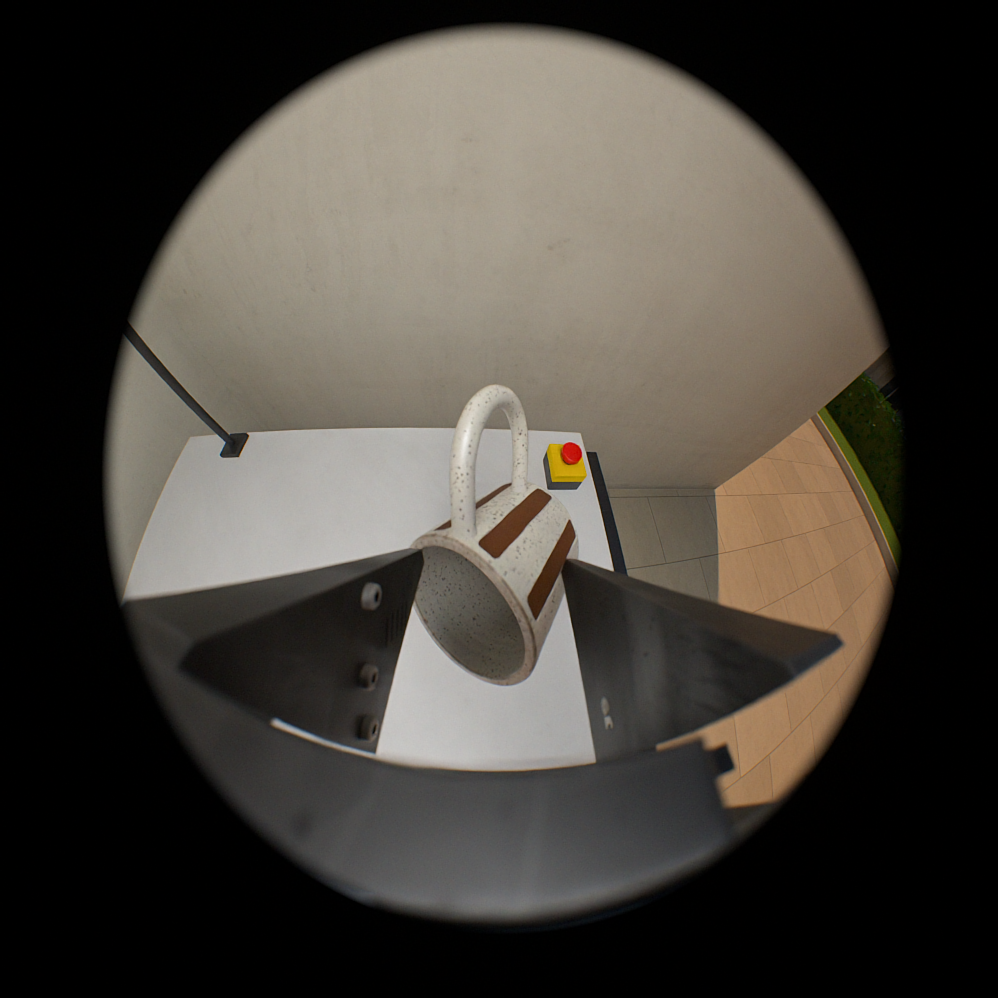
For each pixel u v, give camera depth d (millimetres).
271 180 235
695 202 313
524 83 197
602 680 63
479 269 452
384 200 322
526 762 256
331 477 415
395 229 367
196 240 249
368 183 293
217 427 349
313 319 483
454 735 264
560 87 199
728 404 801
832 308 397
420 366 648
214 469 374
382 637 64
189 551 290
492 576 89
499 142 269
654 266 435
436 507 419
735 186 266
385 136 239
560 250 424
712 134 209
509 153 283
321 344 543
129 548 266
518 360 656
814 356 553
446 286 476
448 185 319
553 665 324
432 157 279
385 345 580
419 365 645
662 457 1123
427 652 311
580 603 88
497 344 610
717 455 1130
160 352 325
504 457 489
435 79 184
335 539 364
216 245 277
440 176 305
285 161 221
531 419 864
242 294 380
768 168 216
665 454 1101
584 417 865
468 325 560
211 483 359
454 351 619
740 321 512
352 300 468
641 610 51
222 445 404
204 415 315
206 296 347
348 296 459
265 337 485
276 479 393
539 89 203
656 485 1396
